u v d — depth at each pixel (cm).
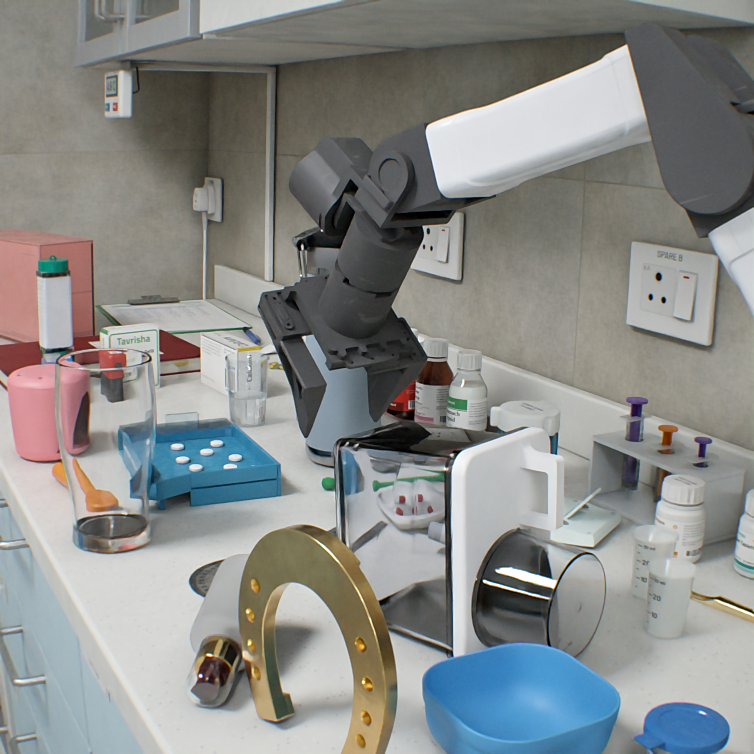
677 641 71.5
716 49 62.8
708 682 65.6
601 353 112.3
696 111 57.7
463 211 133.3
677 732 53.2
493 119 70.2
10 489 99.9
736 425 95.7
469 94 129.5
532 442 69.7
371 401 94.7
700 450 89.8
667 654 69.6
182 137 210.5
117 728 77.1
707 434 99.2
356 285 82.2
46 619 101.3
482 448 65.8
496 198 126.7
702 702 63.1
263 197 190.1
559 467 67.1
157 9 187.5
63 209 201.6
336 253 102.7
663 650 70.2
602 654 69.8
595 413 110.9
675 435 100.3
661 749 52.5
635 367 107.7
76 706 92.4
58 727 104.4
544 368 121.5
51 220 200.9
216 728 59.7
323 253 103.3
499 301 128.3
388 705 51.8
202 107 211.1
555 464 66.9
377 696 51.9
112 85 166.3
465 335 135.6
